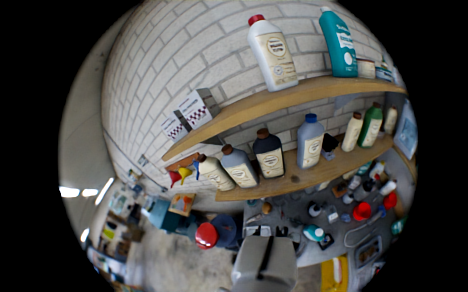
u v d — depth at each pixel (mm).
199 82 268
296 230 423
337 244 204
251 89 284
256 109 130
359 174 349
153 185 1202
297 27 87
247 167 311
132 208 2430
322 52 124
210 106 212
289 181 331
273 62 119
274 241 119
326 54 121
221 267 827
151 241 1494
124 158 753
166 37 112
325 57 132
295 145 430
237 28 129
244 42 166
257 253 94
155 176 877
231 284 567
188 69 228
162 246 1321
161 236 1593
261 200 717
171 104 324
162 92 280
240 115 139
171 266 866
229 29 131
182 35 126
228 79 264
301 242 349
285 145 438
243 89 284
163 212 1066
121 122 366
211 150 502
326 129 336
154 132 435
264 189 361
